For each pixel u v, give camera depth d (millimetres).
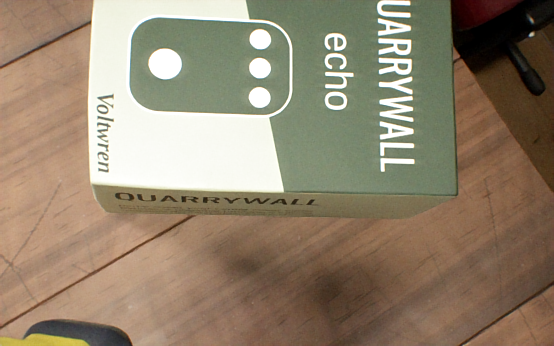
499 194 347
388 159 275
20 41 335
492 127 353
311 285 329
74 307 316
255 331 323
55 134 329
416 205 296
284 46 279
